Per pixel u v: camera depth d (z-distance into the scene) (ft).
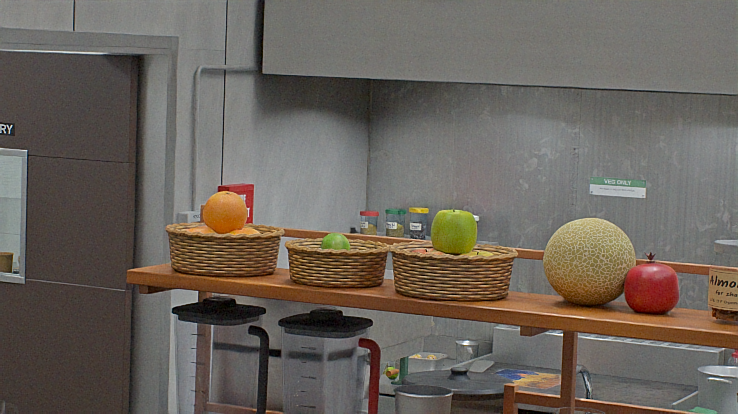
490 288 9.452
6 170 28.052
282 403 10.793
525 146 24.185
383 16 21.401
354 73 21.617
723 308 8.909
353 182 24.952
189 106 21.072
